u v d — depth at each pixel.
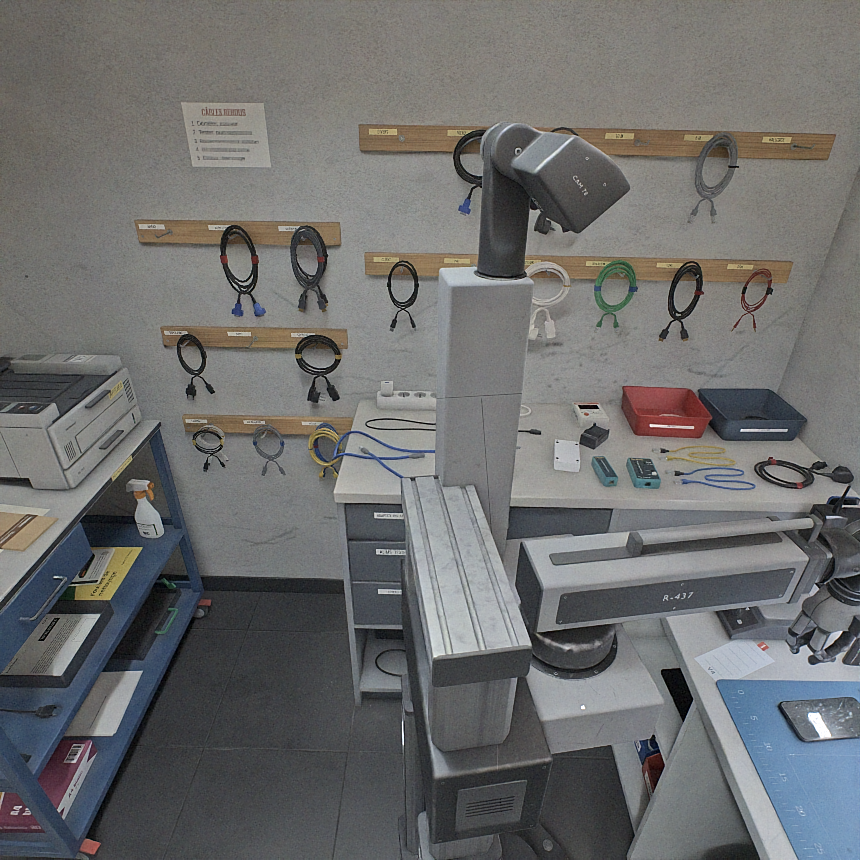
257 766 1.662
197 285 1.626
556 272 1.533
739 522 0.833
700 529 0.773
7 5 1.289
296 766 1.664
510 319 0.709
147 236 1.535
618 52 1.317
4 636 1.117
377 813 1.556
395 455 1.515
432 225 1.528
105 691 1.725
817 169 1.437
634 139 1.392
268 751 1.702
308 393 1.720
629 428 1.661
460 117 1.394
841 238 1.492
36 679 1.375
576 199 0.559
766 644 1.112
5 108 1.398
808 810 0.842
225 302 1.650
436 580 0.674
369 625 1.634
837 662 1.076
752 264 1.544
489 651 0.580
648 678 0.777
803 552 0.777
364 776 1.642
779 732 0.950
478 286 0.681
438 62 1.335
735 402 1.751
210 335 1.681
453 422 0.775
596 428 1.607
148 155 1.450
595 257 1.547
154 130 1.420
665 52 1.315
